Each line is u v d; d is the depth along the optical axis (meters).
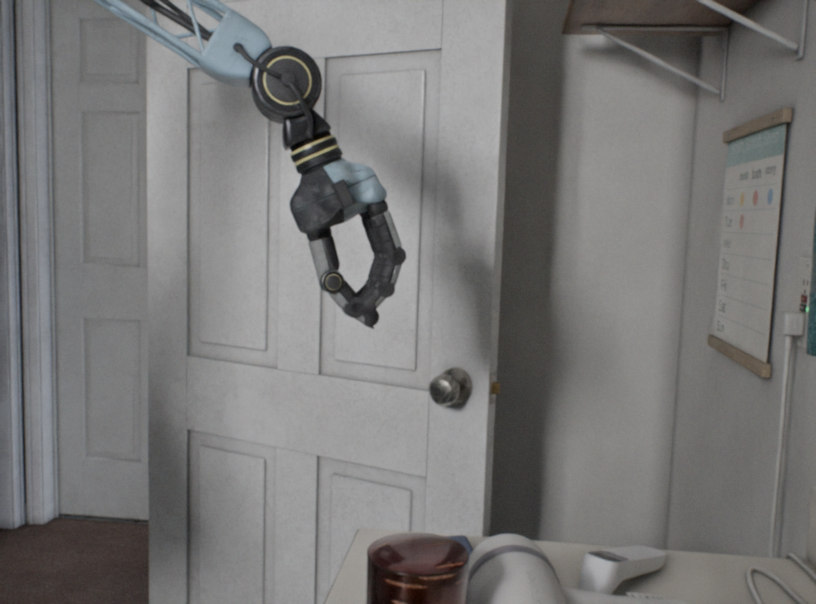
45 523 3.080
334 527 1.560
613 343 1.720
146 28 0.932
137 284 3.020
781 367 1.092
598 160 1.683
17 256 2.948
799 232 1.048
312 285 1.534
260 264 1.593
